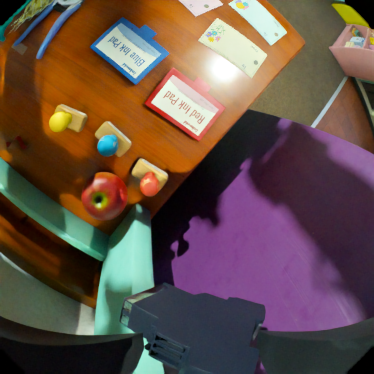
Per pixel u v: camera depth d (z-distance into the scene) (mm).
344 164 173
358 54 729
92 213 260
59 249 324
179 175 327
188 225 372
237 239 256
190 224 368
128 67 229
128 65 227
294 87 1148
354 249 122
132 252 231
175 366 62
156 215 518
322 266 143
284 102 1190
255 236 234
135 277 197
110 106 264
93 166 297
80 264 331
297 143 256
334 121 1302
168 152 308
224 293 217
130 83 254
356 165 158
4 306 152
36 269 241
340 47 863
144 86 260
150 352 68
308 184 208
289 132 282
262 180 280
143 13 205
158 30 223
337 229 149
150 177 264
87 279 315
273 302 162
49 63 210
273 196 246
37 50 191
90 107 258
